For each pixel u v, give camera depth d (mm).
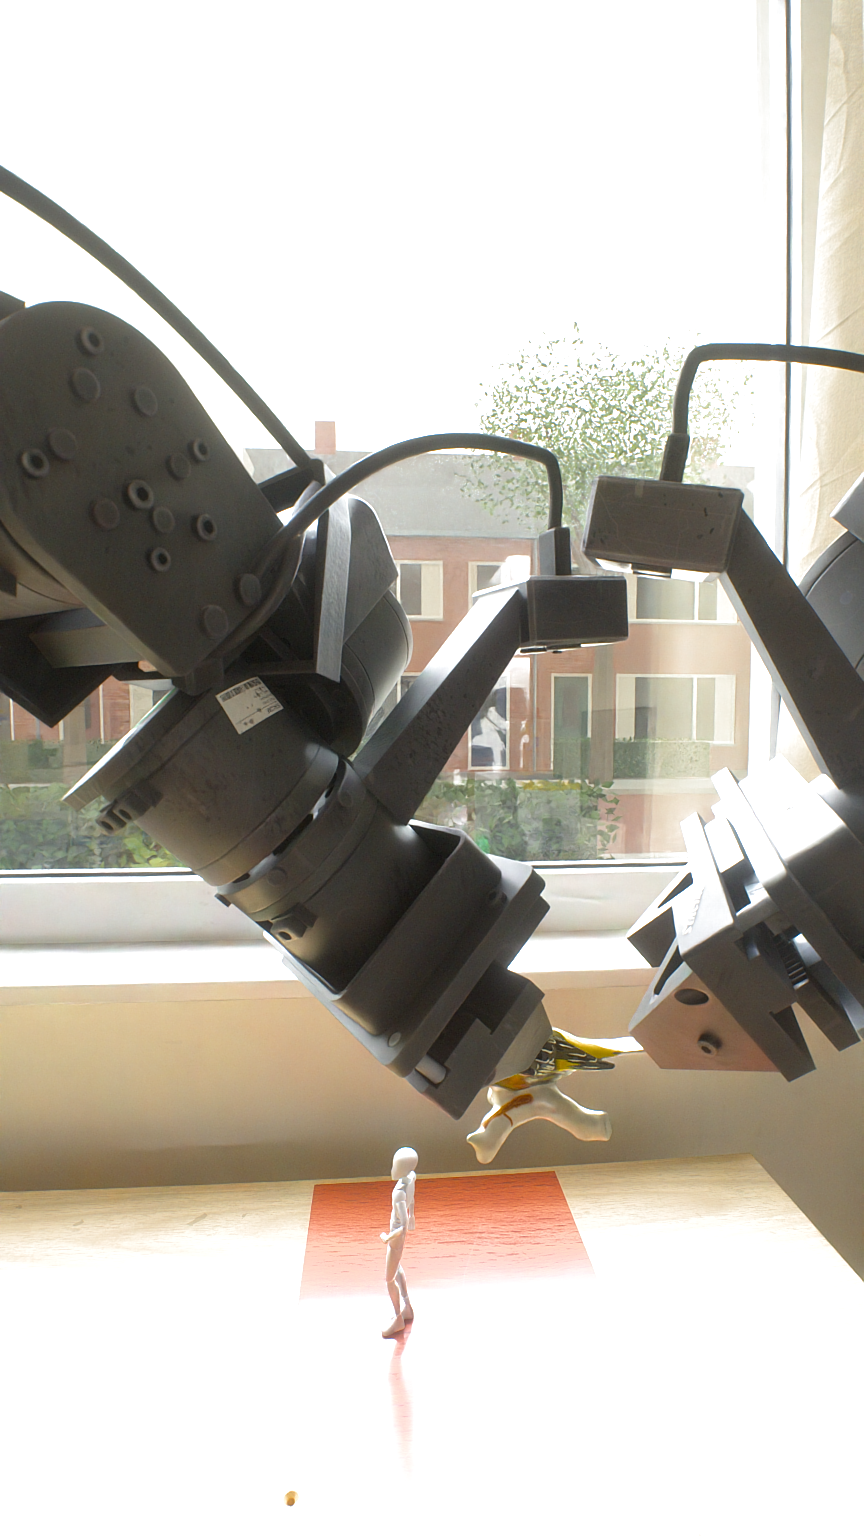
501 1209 600
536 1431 403
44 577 134
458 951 196
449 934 200
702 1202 610
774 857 179
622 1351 457
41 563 129
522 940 217
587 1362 449
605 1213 597
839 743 198
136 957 740
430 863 221
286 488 211
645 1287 515
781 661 197
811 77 797
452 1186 631
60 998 661
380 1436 400
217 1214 596
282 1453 374
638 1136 760
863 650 211
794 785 215
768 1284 515
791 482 845
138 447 142
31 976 680
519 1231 572
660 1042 206
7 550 128
